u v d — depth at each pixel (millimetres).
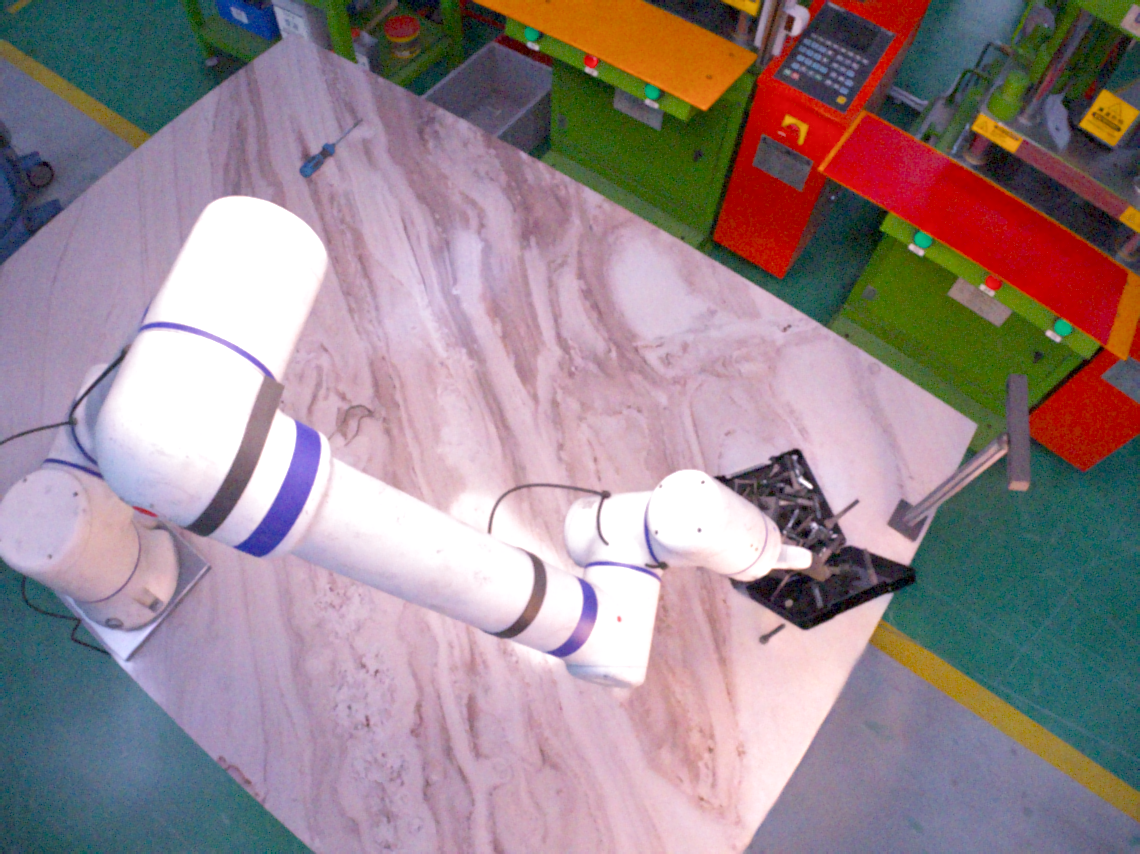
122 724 1850
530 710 1178
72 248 1541
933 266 1989
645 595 943
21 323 1453
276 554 650
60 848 1692
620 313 1507
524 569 817
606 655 895
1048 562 2146
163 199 1604
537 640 843
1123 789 1846
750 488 1302
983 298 1954
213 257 626
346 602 1240
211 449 584
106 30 3086
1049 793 1849
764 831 1812
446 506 1320
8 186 2419
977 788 1859
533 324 1488
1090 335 1540
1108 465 2298
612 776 1139
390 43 2646
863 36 1854
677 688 1201
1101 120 1518
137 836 1728
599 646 884
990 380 2155
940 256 1699
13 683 1870
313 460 650
